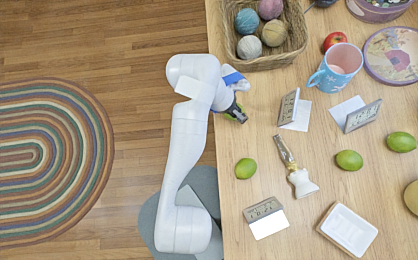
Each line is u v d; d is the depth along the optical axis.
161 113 1.719
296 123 0.840
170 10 1.885
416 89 0.821
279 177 0.810
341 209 0.733
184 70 0.514
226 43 0.813
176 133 0.524
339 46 0.767
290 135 0.835
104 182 1.653
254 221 0.712
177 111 0.524
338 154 0.772
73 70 1.867
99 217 1.613
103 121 1.748
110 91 1.797
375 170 0.783
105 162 1.683
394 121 0.807
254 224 0.787
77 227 1.615
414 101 0.814
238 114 0.733
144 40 1.855
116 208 1.613
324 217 0.736
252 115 0.864
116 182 1.650
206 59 0.506
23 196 1.694
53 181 1.694
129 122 1.731
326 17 0.910
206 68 0.502
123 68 1.825
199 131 0.524
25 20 2.012
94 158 1.696
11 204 1.691
